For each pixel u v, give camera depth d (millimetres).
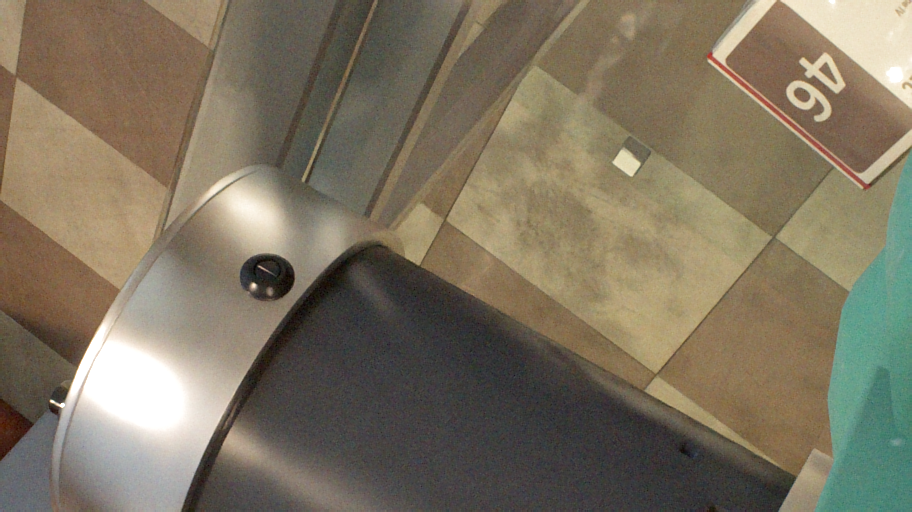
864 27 527
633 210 1784
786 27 544
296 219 351
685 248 1781
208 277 337
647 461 328
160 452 333
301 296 337
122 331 335
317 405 330
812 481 334
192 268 338
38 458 2512
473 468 324
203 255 339
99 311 2564
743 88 571
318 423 329
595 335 1961
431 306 347
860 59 536
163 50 2032
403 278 353
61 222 2443
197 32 1973
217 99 404
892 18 519
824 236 1661
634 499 322
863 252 1648
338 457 328
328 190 444
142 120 2156
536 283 1954
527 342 349
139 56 2066
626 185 1764
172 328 334
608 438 331
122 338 335
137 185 2267
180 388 331
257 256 337
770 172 1643
